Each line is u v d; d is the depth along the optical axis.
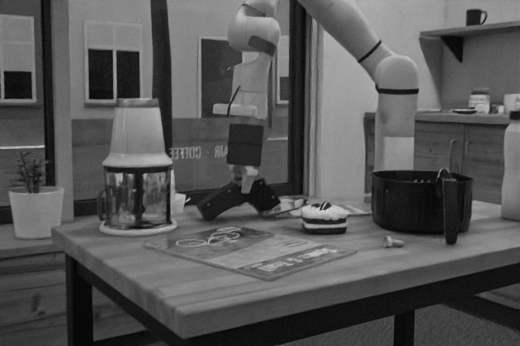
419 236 1.109
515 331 2.653
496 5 3.328
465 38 3.506
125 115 1.098
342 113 3.260
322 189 3.232
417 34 3.514
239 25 1.226
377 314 0.915
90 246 1.014
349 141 3.305
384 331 2.641
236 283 0.817
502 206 1.278
